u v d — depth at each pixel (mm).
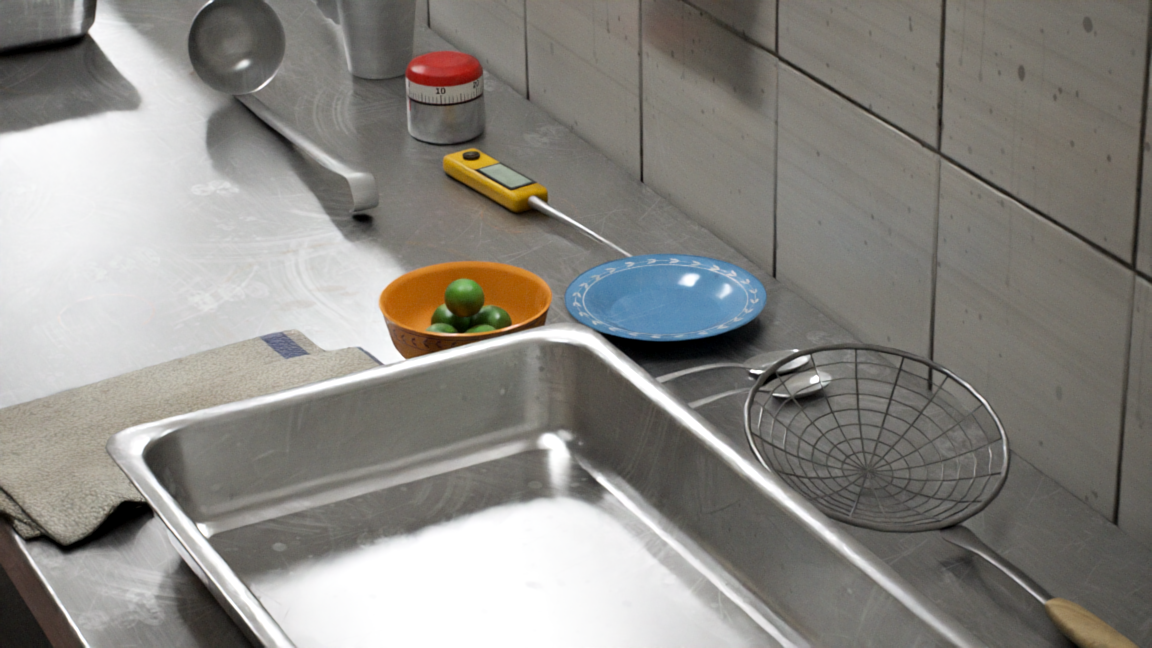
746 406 1713
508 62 2373
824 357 1893
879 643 1506
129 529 1703
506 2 2350
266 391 1843
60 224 2122
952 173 1777
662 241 2071
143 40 2486
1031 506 1705
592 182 2174
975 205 1761
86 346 1932
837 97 1887
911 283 1852
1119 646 1533
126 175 2206
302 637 1587
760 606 1601
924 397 1760
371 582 1640
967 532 1655
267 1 2573
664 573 1642
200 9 2329
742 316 1921
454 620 1600
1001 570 1614
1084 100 1631
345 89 2366
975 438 1785
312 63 2424
